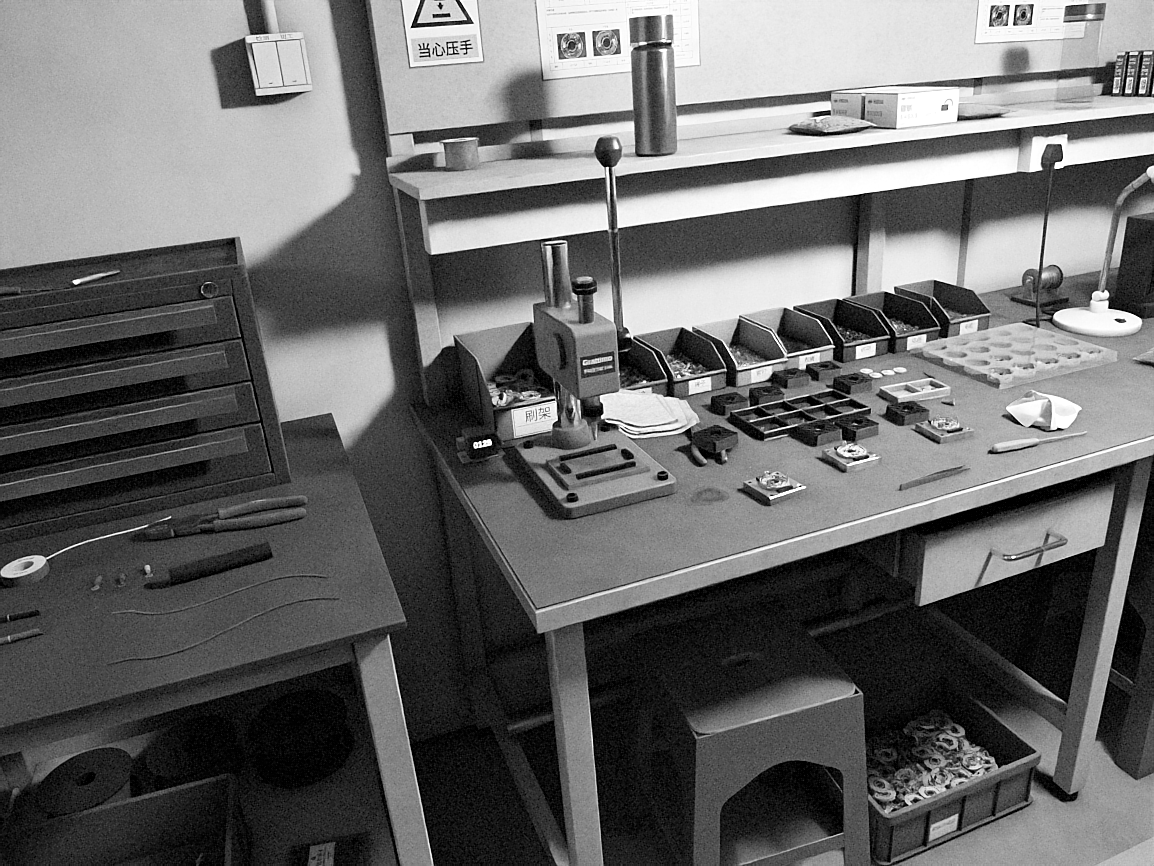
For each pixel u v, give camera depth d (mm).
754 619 1504
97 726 907
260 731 1523
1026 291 1940
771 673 1371
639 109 1366
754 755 1297
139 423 1178
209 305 1163
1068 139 1727
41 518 1206
